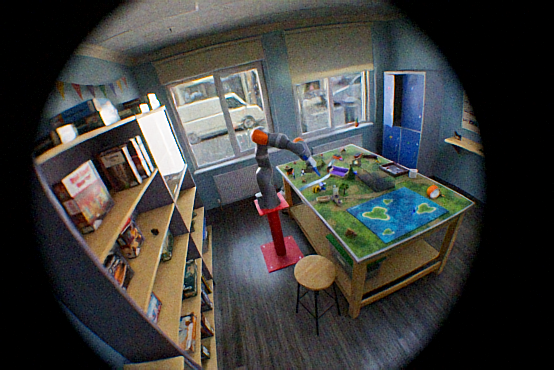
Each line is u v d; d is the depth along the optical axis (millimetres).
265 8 1950
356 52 3006
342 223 1580
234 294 2241
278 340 1715
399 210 1541
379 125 3799
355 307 1627
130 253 1235
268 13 2144
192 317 1492
